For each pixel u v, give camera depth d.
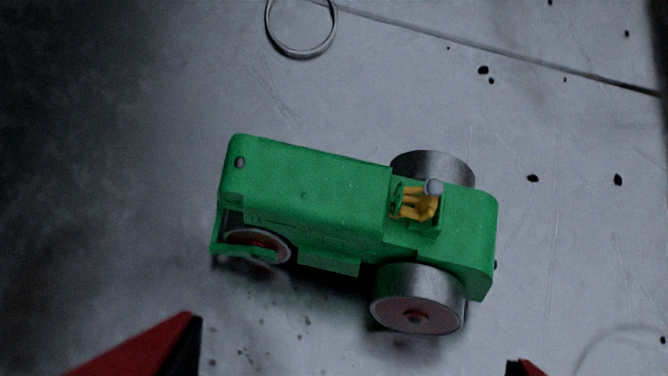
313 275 0.325
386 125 0.351
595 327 0.326
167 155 0.339
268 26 0.361
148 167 0.337
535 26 0.375
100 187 0.332
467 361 0.318
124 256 0.323
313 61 0.360
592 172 0.350
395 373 0.314
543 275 0.332
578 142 0.355
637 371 0.321
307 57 0.360
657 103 0.365
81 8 0.361
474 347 0.320
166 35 0.359
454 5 0.376
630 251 0.339
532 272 0.332
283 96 0.353
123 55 0.354
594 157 0.353
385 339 0.318
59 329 0.311
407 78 0.360
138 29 0.359
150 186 0.334
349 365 0.314
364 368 0.314
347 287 0.325
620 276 0.334
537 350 0.321
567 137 0.355
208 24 0.363
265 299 0.321
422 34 0.369
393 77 0.360
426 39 0.368
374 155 0.346
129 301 0.317
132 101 0.347
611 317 0.328
